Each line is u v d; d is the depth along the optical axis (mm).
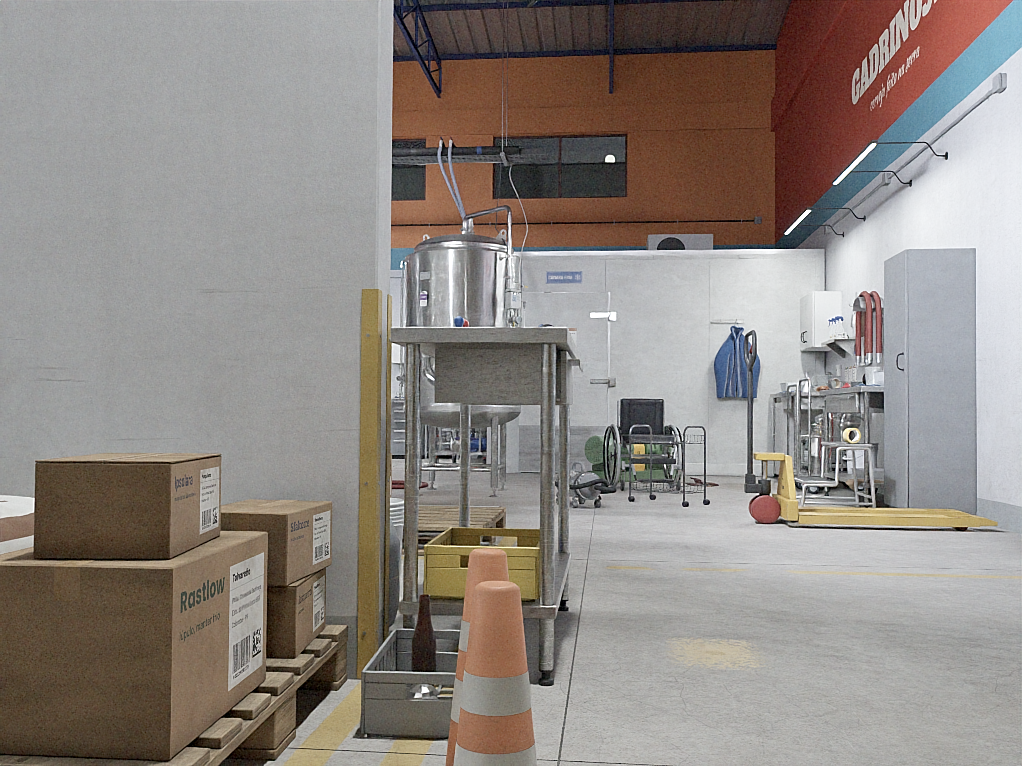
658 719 2127
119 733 1474
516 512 6550
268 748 1859
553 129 14255
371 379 2435
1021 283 5579
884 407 6777
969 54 6408
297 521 2140
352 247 2454
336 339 2452
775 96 13528
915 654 2728
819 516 5732
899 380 6431
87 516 1542
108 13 2541
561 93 14299
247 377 2475
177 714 1496
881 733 2046
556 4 12788
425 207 14476
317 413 2452
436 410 7657
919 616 3248
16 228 2553
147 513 1545
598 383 10741
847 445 6325
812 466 8580
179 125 2512
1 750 1489
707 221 13997
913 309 6307
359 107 2461
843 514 5776
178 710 1499
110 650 1479
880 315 8291
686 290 10764
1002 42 5869
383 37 2495
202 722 1594
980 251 6198
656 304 10796
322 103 2472
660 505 7142
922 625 3108
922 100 7368
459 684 1509
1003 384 5825
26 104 2559
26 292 2546
